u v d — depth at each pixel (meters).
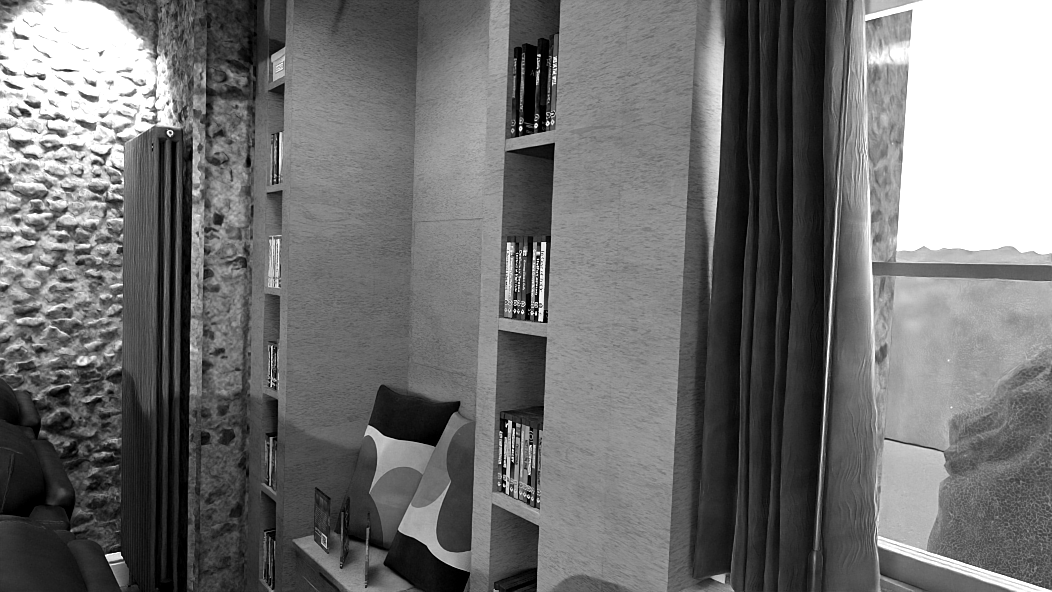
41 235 2.762
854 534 0.910
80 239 2.844
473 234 2.296
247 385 2.643
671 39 1.064
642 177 1.110
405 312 2.615
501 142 1.398
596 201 1.190
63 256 2.817
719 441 1.058
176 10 2.728
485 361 1.443
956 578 0.957
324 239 2.385
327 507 2.267
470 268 2.310
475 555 1.474
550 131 1.284
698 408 1.097
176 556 2.547
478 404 1.463
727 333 1.048
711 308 1.032
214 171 2.504
